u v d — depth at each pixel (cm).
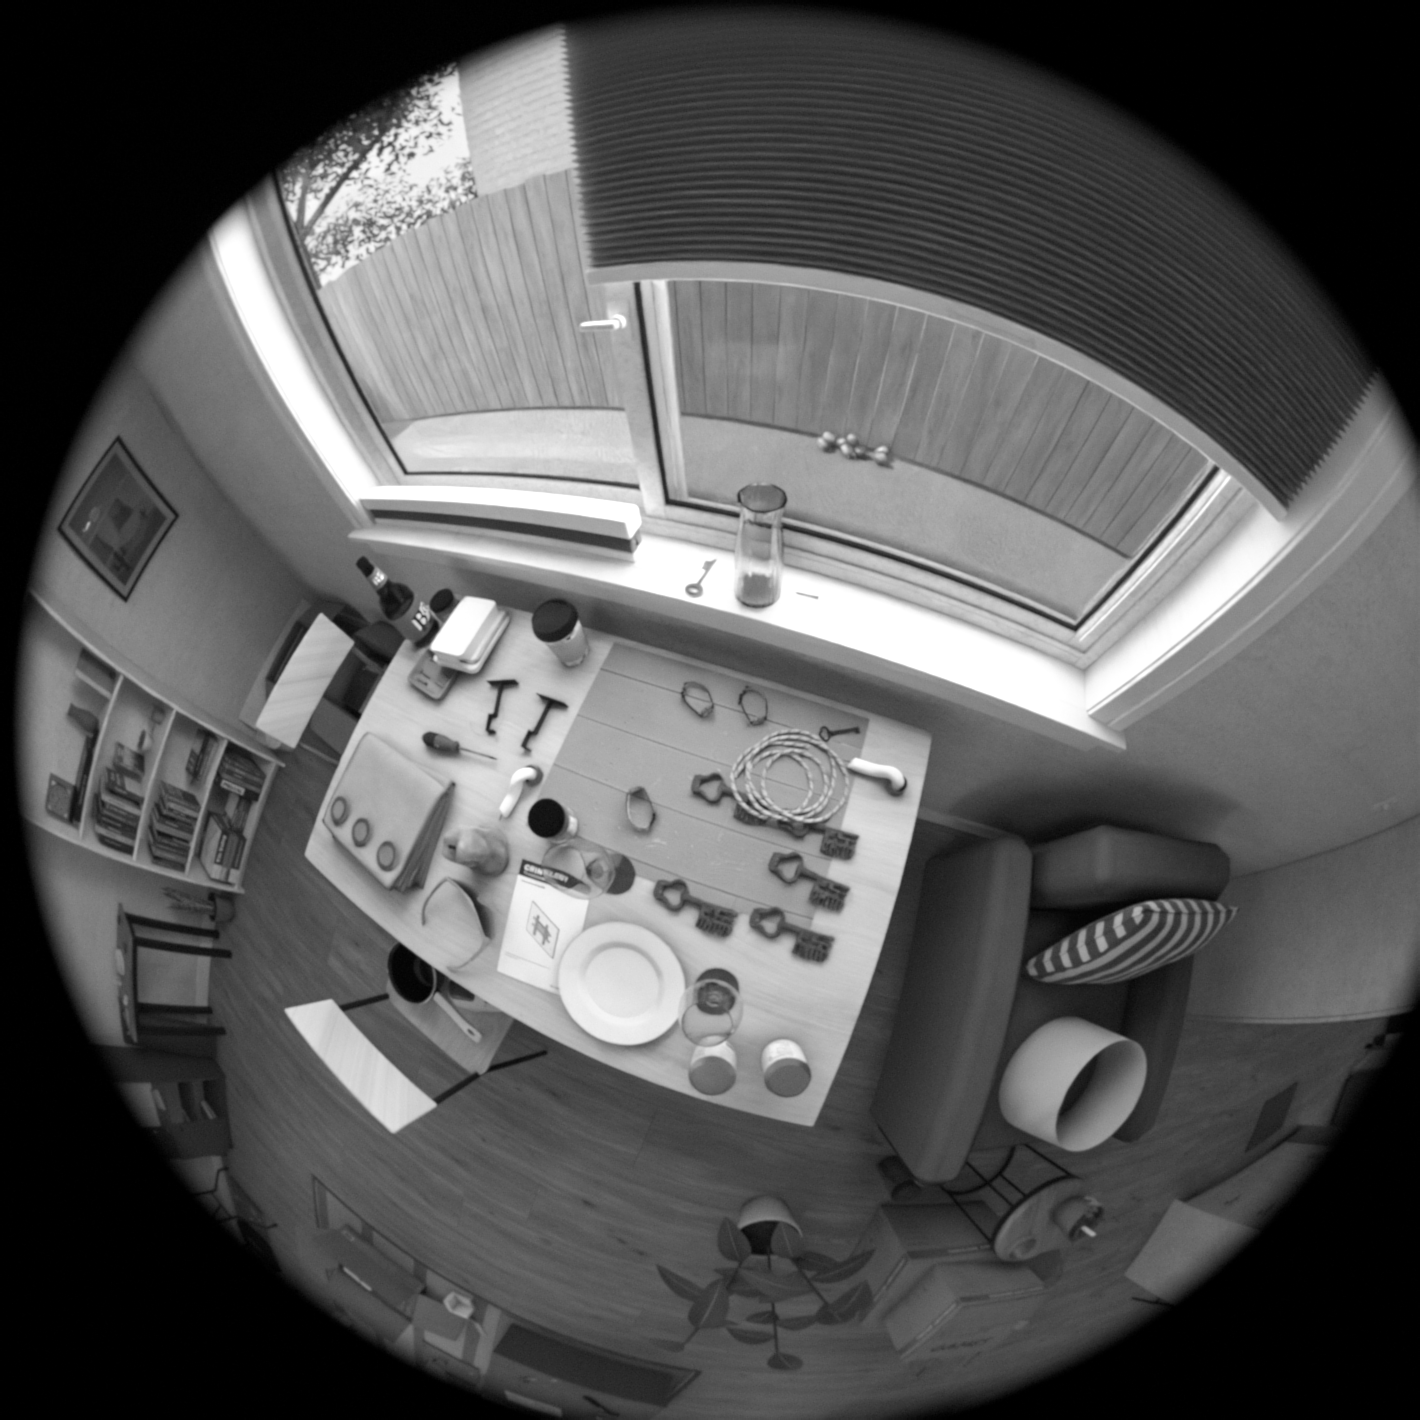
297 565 132.6
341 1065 46.3
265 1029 93.9
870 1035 119.2
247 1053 83.1
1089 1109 62.4
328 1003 59.4
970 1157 95.2
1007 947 76.2
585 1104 107.3
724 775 76.5
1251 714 43.3
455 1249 63.1
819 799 75.0
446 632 79.9
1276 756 45.6
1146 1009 72.7
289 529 100.2
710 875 70.0
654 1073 56.6
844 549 68.7
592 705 81.4
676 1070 57.0
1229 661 39.2
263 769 140.9
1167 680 48.7
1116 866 63.1
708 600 72.6
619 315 38.9
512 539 79.1
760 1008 61.6
